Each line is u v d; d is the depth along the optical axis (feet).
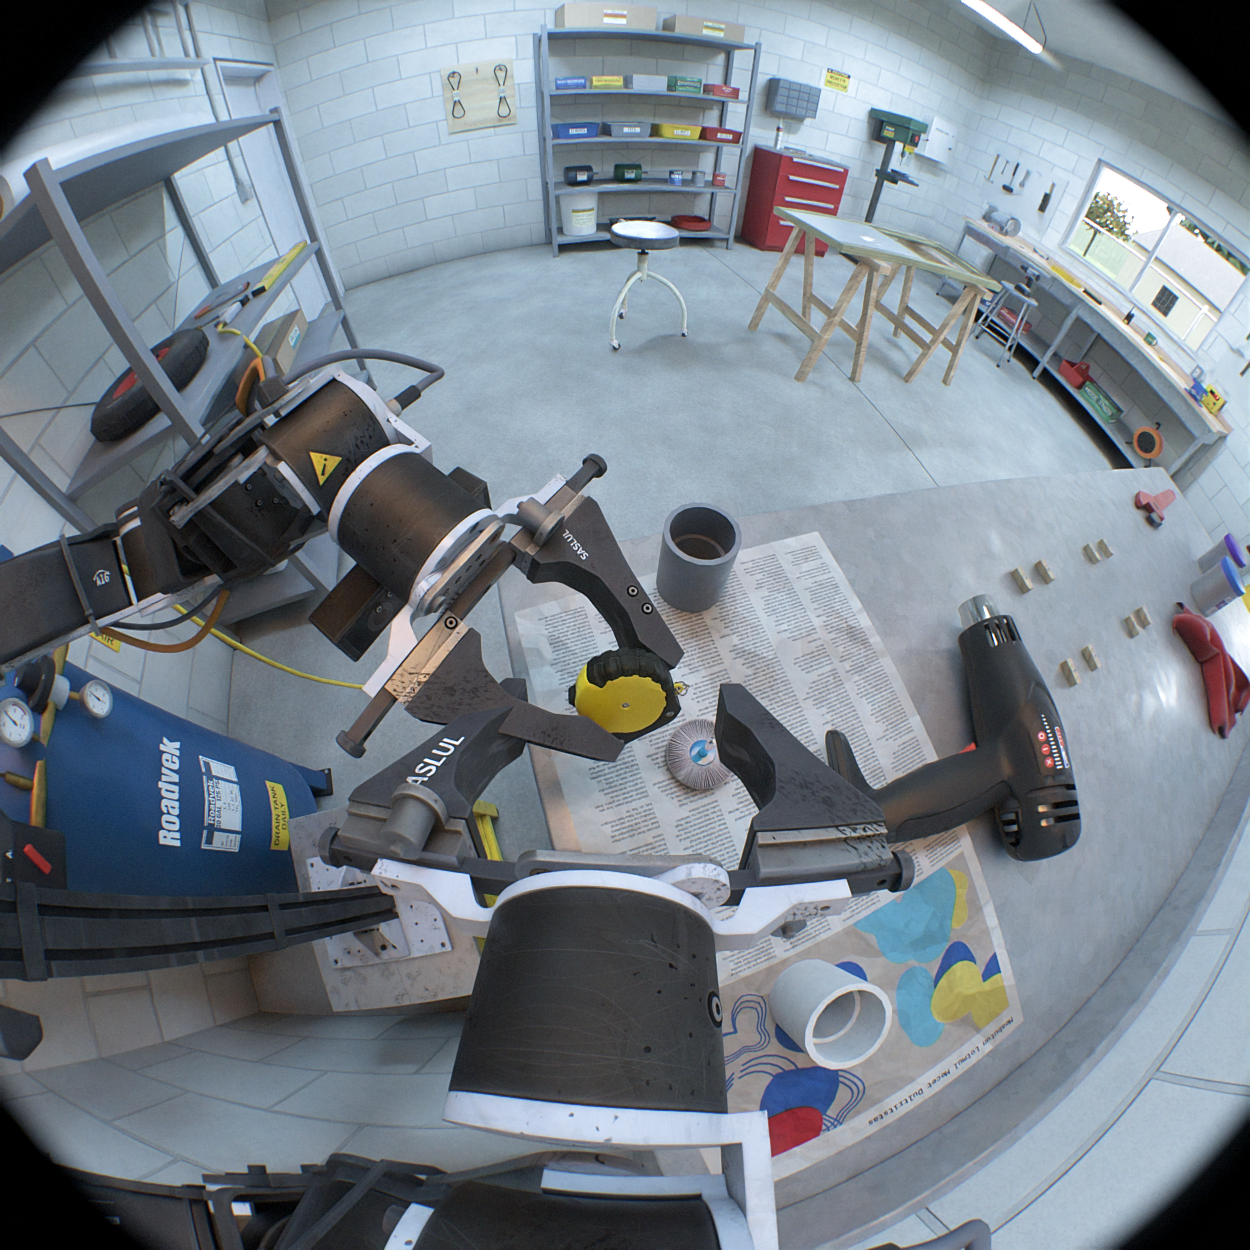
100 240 1.368
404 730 3.949
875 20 3.622
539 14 3.771
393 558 0.534
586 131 6.257
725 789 1.022
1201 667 1.182
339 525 0.532
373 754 3.826
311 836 2.104
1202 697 1.115
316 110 4.201
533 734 0.559
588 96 6.021
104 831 1.034
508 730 0.550
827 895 0.334
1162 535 1.600
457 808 0.399
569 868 0.315
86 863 0.899
